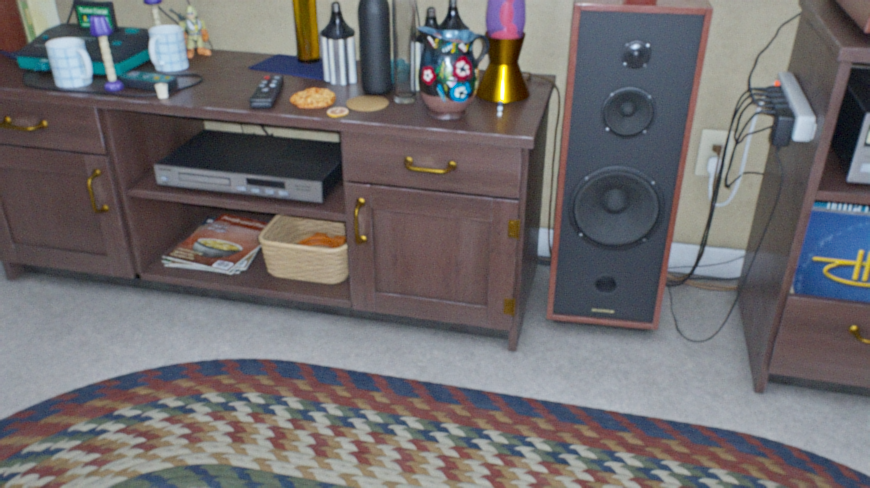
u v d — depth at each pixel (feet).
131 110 5.924
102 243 6.655
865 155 4.976
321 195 6.124
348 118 5.590
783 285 5.390
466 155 5.475
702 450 5.302
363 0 5.714
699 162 6.813
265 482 5.039
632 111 5.611
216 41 7.344
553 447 5.310
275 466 5.147
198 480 5.044
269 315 6.685
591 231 6.071
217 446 5.312
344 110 5.708
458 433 5.427
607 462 5.200
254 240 7.170
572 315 6.452
